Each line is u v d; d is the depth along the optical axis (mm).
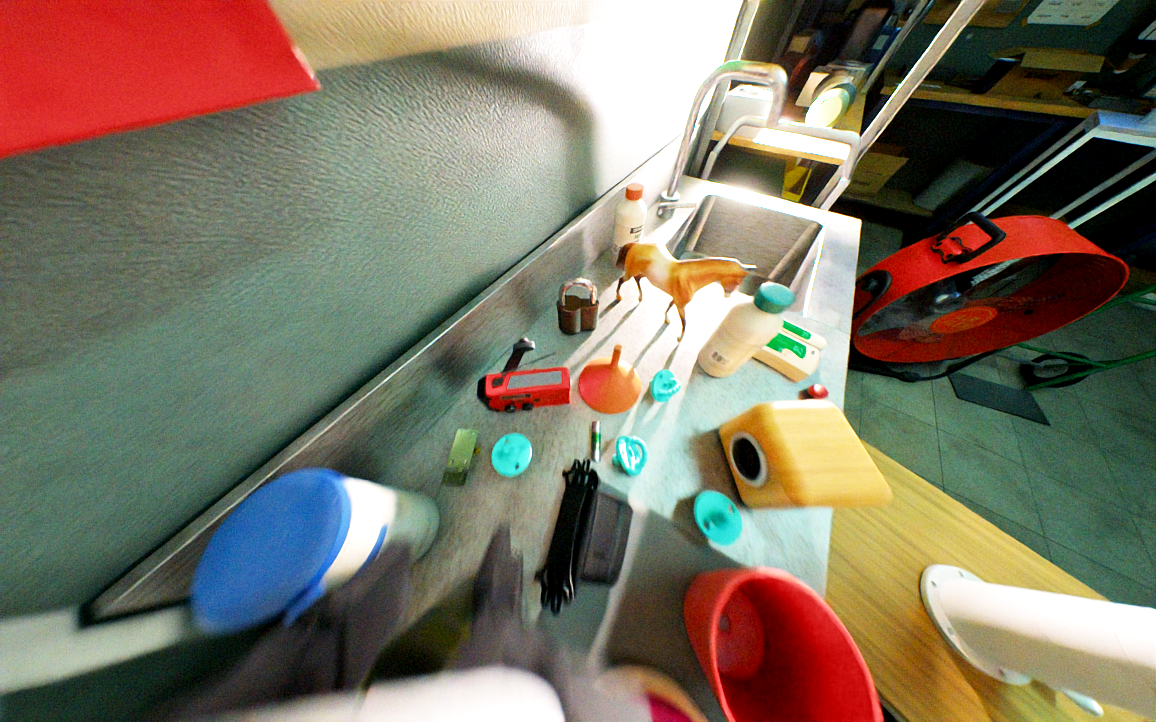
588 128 365
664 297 497
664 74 466
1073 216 1812
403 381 279
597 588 260
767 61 1119
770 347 399
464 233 278
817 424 253
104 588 174
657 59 425
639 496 307
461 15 190
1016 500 1066
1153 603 889
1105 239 1833
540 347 431
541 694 58
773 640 226
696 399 377
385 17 160
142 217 125
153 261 133
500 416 363
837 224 640
